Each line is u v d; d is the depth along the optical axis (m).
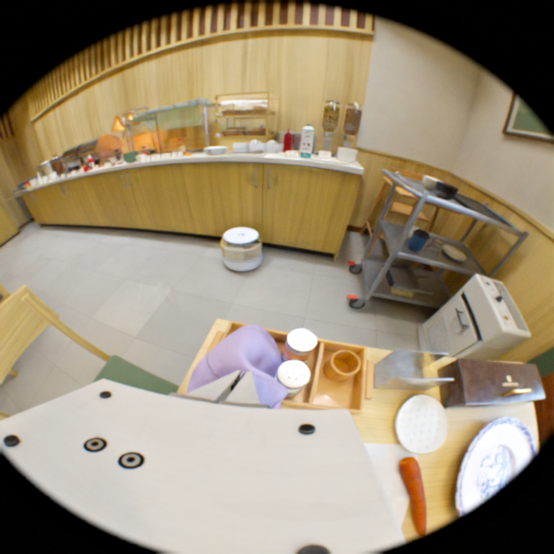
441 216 1.438
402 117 1.049
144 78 1.032
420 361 0.272
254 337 0.259
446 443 0.185
